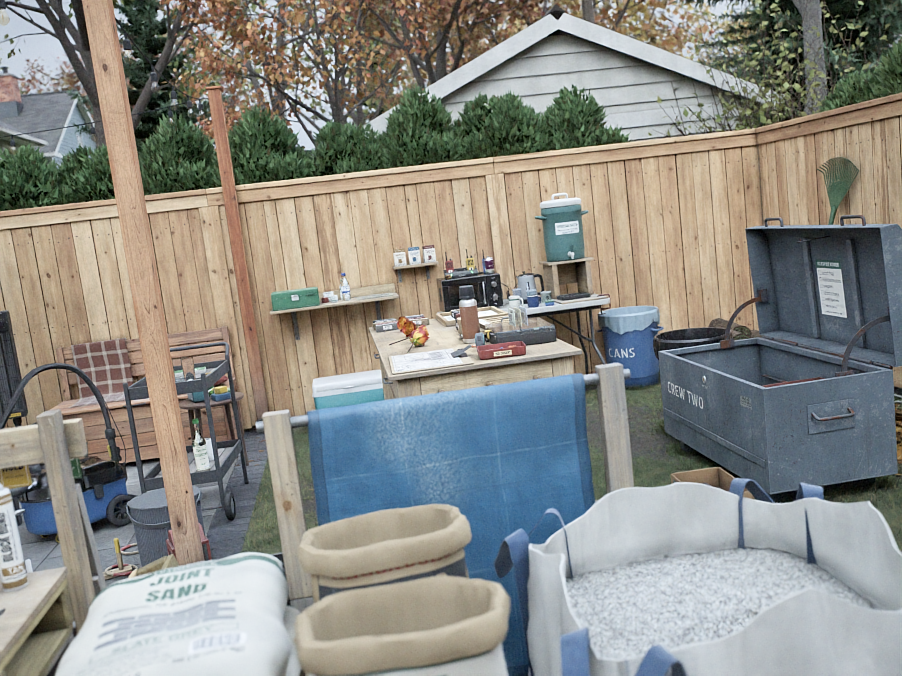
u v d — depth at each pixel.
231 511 4.555
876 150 5.505
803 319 4.744
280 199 6.514
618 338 6.567
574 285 6.913
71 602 2.037
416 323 5.025
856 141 5.698
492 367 3.549
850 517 1.847
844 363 3.813
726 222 7.027
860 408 3.815
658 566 2.046
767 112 8.870
